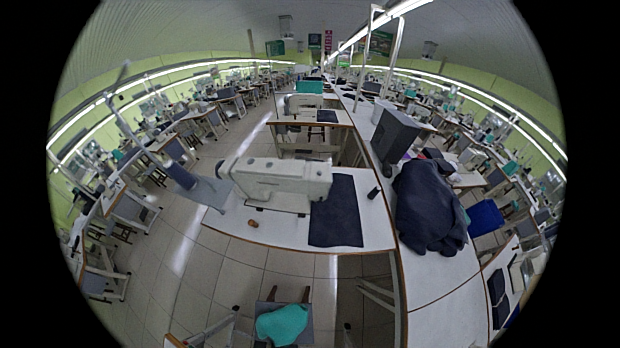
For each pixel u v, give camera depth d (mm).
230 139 2407
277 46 6869
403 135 576
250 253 908
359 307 545
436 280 222
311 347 305
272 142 2246
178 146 1385
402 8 381
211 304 477
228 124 3050
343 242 434
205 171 1688
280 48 6996
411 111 1408
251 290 659
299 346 312
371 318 450
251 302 579
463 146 1535
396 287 298
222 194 258
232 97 2759
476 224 521
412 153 873
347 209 540
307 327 300
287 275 788
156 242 715
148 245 637
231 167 433
